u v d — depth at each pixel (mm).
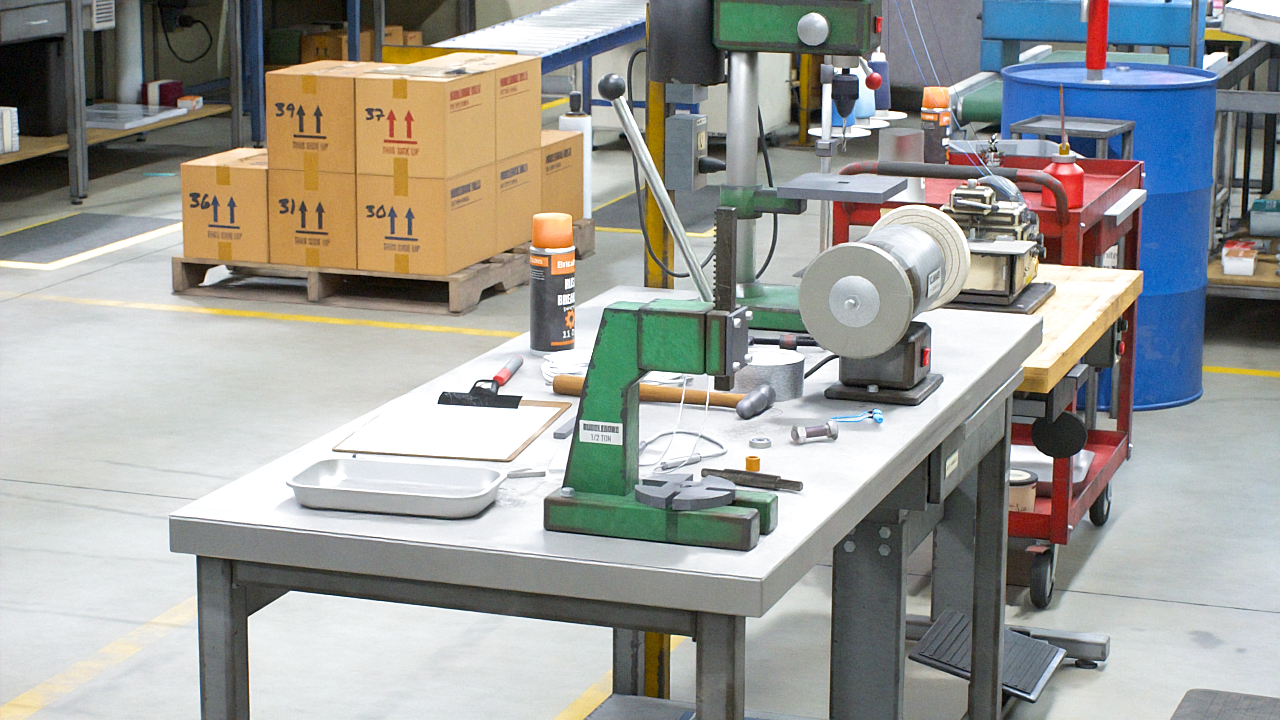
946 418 3651
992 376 3915
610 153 12224
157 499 6443
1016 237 4803
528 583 2964
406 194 8571
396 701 5066
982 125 13260
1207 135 7359
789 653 5354
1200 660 5328
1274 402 7501
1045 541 5644
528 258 9109
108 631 5463
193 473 6680
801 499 3179
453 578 2993
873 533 4577
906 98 13764
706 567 2908
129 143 12446
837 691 4654
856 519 3231
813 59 13274
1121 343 5097
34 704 5037
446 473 3200
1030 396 4497
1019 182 5956
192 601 5661
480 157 8766
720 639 2931
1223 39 10040
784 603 5673
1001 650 4334
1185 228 7341
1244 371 7885
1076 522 5687
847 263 3534
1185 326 7413
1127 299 5046
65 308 8684
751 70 4140
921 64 12248
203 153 12143
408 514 3093
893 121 13388
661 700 4509
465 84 8605
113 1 10950
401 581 3052
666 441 3448
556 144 9396
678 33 4123
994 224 4812
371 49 13850
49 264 9396
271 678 5189
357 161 8606
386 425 3505
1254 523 6297
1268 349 8186
